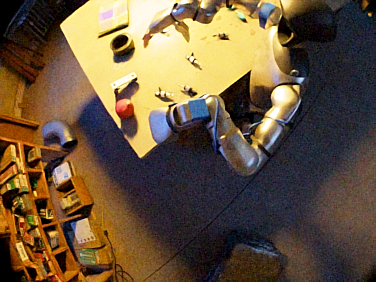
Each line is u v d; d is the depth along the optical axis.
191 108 0.411
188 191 1.523
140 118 0.730
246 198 1.489
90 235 1.378
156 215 1.507
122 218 1.516
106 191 1.556
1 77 1.360
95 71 0.776
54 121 1.521
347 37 1.656
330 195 1.439
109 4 0.824
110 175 1.574
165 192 1.531
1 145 0.863
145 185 1.547
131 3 0.830
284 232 1.424
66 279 0.879
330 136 1.514
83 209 1.542
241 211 1.476
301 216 1.434
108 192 1.554
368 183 1.416
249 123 0.857
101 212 1.531
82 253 1.290
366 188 1.411
